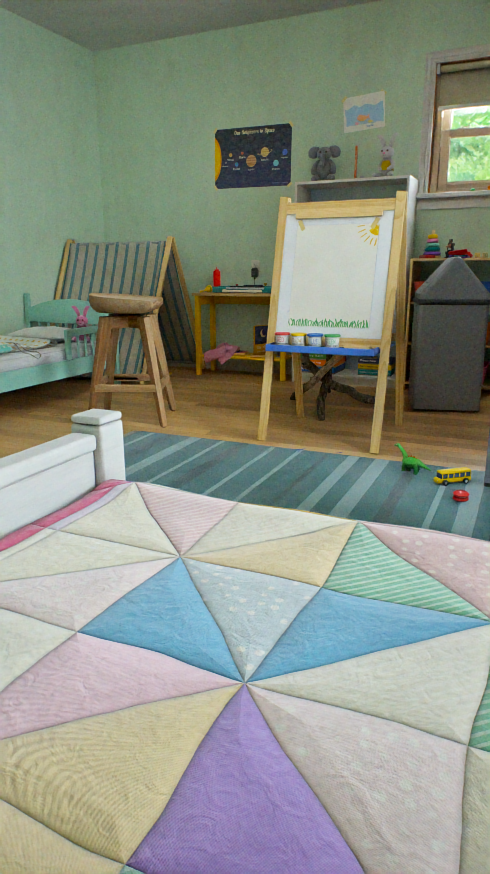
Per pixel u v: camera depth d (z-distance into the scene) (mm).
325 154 4136
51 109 4561
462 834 323
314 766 367
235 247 4803
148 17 4240
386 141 4178
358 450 2813
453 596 556
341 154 4317
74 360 3893
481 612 530
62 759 373
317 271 2853
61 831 325
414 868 304
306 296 2875
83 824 329
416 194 4116
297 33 4246
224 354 4716
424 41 3946
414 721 403
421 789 351
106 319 3180
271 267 4722
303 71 4289
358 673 451
